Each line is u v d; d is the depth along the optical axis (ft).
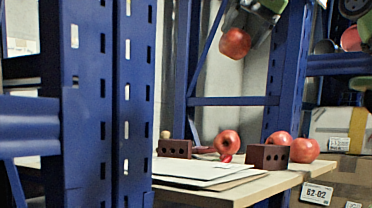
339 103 6.285
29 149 1.218
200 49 4.802
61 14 1.224
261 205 4.202
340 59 3.478
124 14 1.451
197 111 5.008
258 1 2.525
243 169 2.186
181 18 3.891
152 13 1.582
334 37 5.677
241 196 1.624
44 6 1.262
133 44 1.521
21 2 2.734
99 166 1.484
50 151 1.287
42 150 1.260
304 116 5.528
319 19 5.299
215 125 5.488
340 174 3.759
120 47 1.464
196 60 4.148
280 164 2.501
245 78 5.925
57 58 1.266
